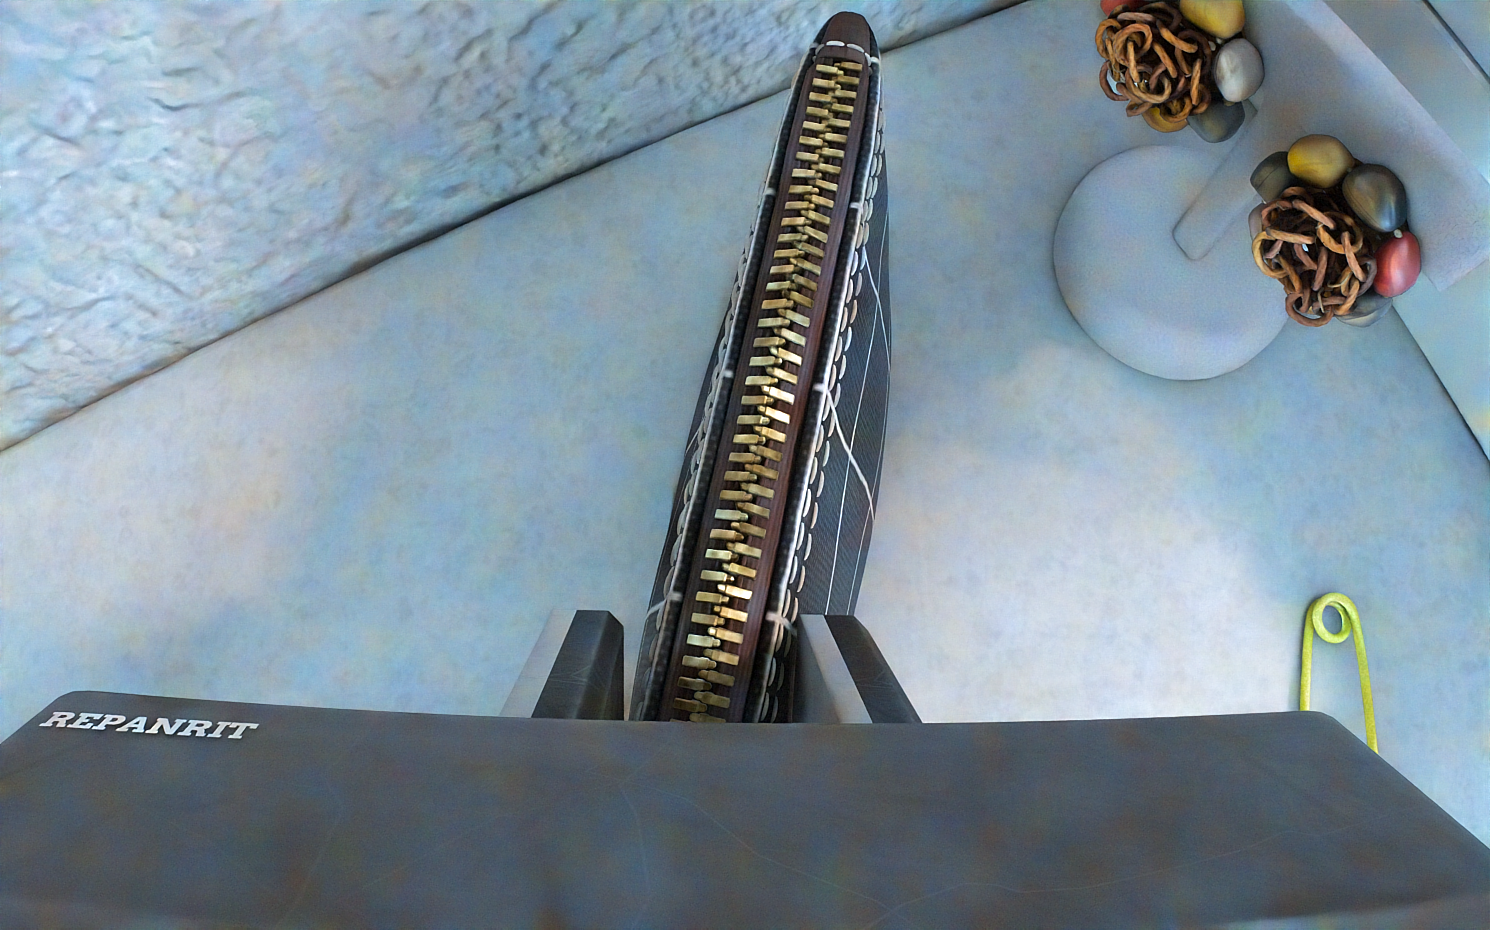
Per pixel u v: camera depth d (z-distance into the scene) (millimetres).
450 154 224
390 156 215
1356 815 52
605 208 244
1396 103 145
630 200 245
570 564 219
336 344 237
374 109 199
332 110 193
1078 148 246
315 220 222
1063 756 60
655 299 237
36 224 179
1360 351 228
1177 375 223
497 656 214
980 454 223
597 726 62
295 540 223
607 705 101
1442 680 204
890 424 226
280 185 206
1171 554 215
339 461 228
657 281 238
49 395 229
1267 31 161
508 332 236
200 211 200
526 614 216
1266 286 217
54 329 209
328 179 212
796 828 52
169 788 51
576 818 52
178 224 200
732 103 255
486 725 61
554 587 218
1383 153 152
